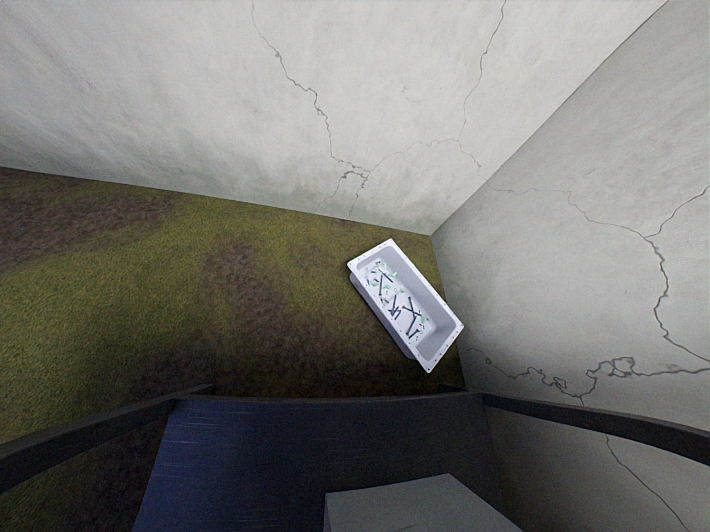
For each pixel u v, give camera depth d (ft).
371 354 2.485
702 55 0.948
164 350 1.930
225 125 2.109
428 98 1.823
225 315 2.287
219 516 0.979
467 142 2.210
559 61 1.410
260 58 1.559
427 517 0.952
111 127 2.028
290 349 2.279
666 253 1.003
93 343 1.759
